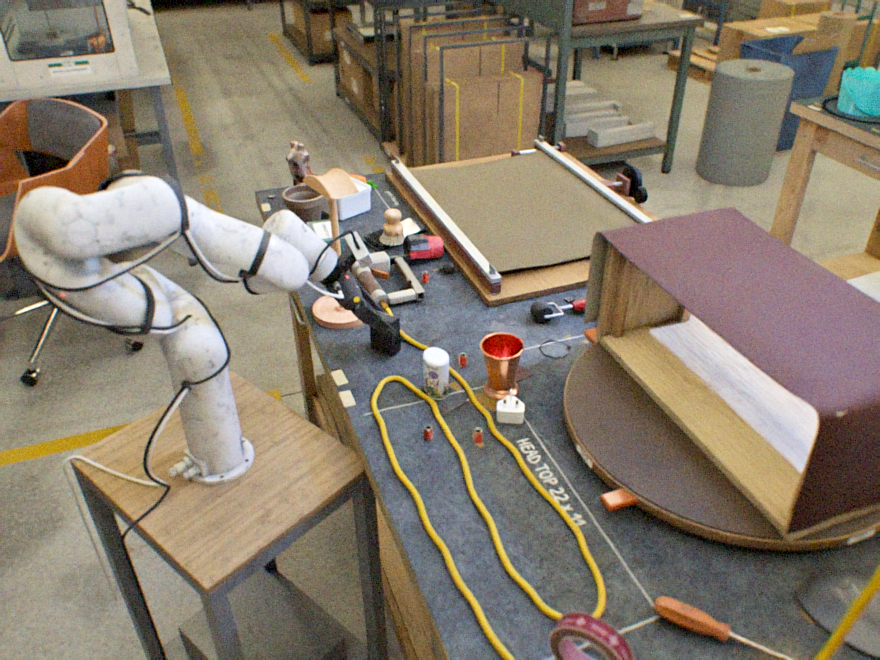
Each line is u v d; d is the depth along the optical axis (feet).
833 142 8.865
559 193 7.050
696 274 4.095
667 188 14.294
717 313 3.783
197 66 21.471
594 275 4.786
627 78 20.259
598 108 15.692
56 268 3.552
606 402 4.493
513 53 13.374
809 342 3.564
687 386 4.520
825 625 3.401
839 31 15.149
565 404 4.500
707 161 14.475
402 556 3.853
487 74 13.408
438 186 7.109
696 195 14.024
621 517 3.954
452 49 12.938
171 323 4.096
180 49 23.054
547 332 5.370
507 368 4.601
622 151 14.238
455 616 3.470
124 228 3.401
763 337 3.600
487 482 4.166
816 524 3.609
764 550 3.771
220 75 20.711
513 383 4.755
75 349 10.072
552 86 16.530
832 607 3.452
